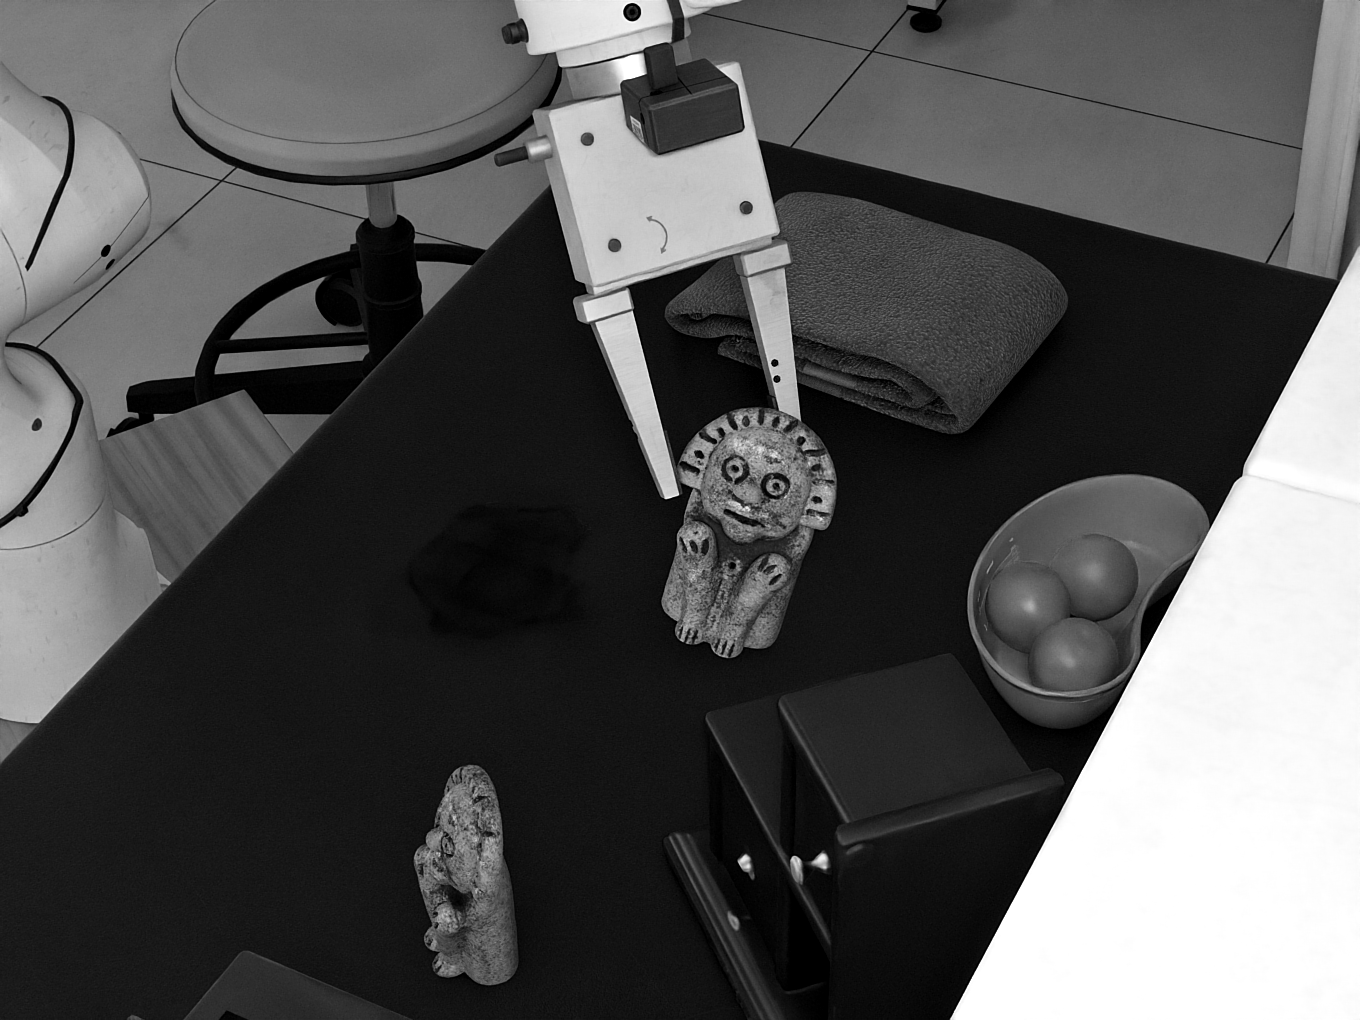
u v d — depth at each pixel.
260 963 1.403
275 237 3.212
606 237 1.252
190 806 1.513
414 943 1.432
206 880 1.469
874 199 1.959
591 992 1.404
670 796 1.510
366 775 1.528
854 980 1.221
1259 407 1.765
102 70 3.519
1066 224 1.932
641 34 1.230
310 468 1.741
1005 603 1.558
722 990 1.402
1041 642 1.531
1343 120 1.953
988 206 1.950
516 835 1.491
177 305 3.110
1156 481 1.638
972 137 3.341
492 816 1.349
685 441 1.750
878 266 1.814
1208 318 1.840
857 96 3.421
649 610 1.628
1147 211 3.208
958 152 3.316
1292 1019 0.442
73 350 3.049
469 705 1.570
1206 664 0.507
